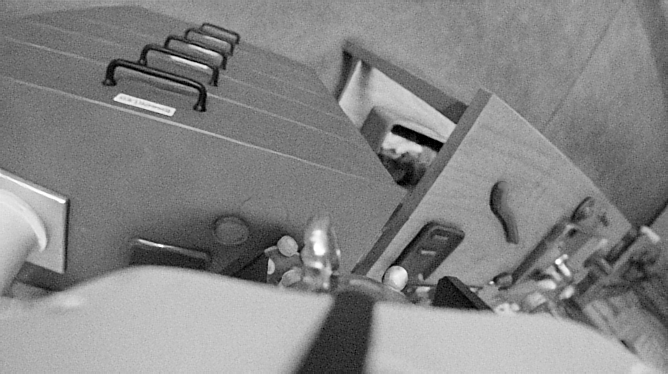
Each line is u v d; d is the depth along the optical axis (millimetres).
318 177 383
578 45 1380
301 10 1017
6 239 234
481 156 477
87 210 317
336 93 1268
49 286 373
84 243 345
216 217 380
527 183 564
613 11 1270
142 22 621
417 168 1139
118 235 354
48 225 298
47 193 276
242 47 855
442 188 499
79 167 282
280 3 981
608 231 955
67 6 736
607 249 1110
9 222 245
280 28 1041
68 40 338
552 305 1074
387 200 440
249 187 366
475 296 87
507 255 741
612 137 2043
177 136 300
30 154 250
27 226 271
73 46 329
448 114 527
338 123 583
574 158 2042
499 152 483
